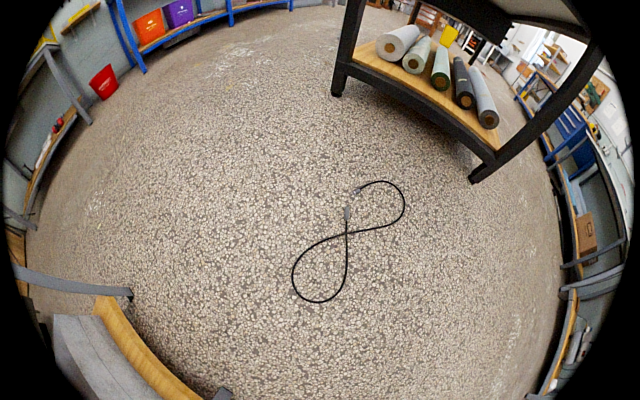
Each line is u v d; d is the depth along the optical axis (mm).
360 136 598
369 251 431
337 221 458
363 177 525
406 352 308
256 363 274
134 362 114
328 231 444
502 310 342
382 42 518
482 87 528
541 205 630
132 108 593
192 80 696
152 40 706
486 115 443
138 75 776
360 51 585
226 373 244
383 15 2363
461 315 351
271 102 634
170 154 491
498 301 362
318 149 552
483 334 308
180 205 423
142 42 655
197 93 644
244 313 332
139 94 651
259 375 258
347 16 382
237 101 626
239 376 247
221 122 569
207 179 468
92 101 631
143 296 285
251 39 972
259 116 594
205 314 312
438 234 468
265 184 482
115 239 329
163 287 316
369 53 588
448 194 537
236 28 1145
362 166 542
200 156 499
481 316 342
